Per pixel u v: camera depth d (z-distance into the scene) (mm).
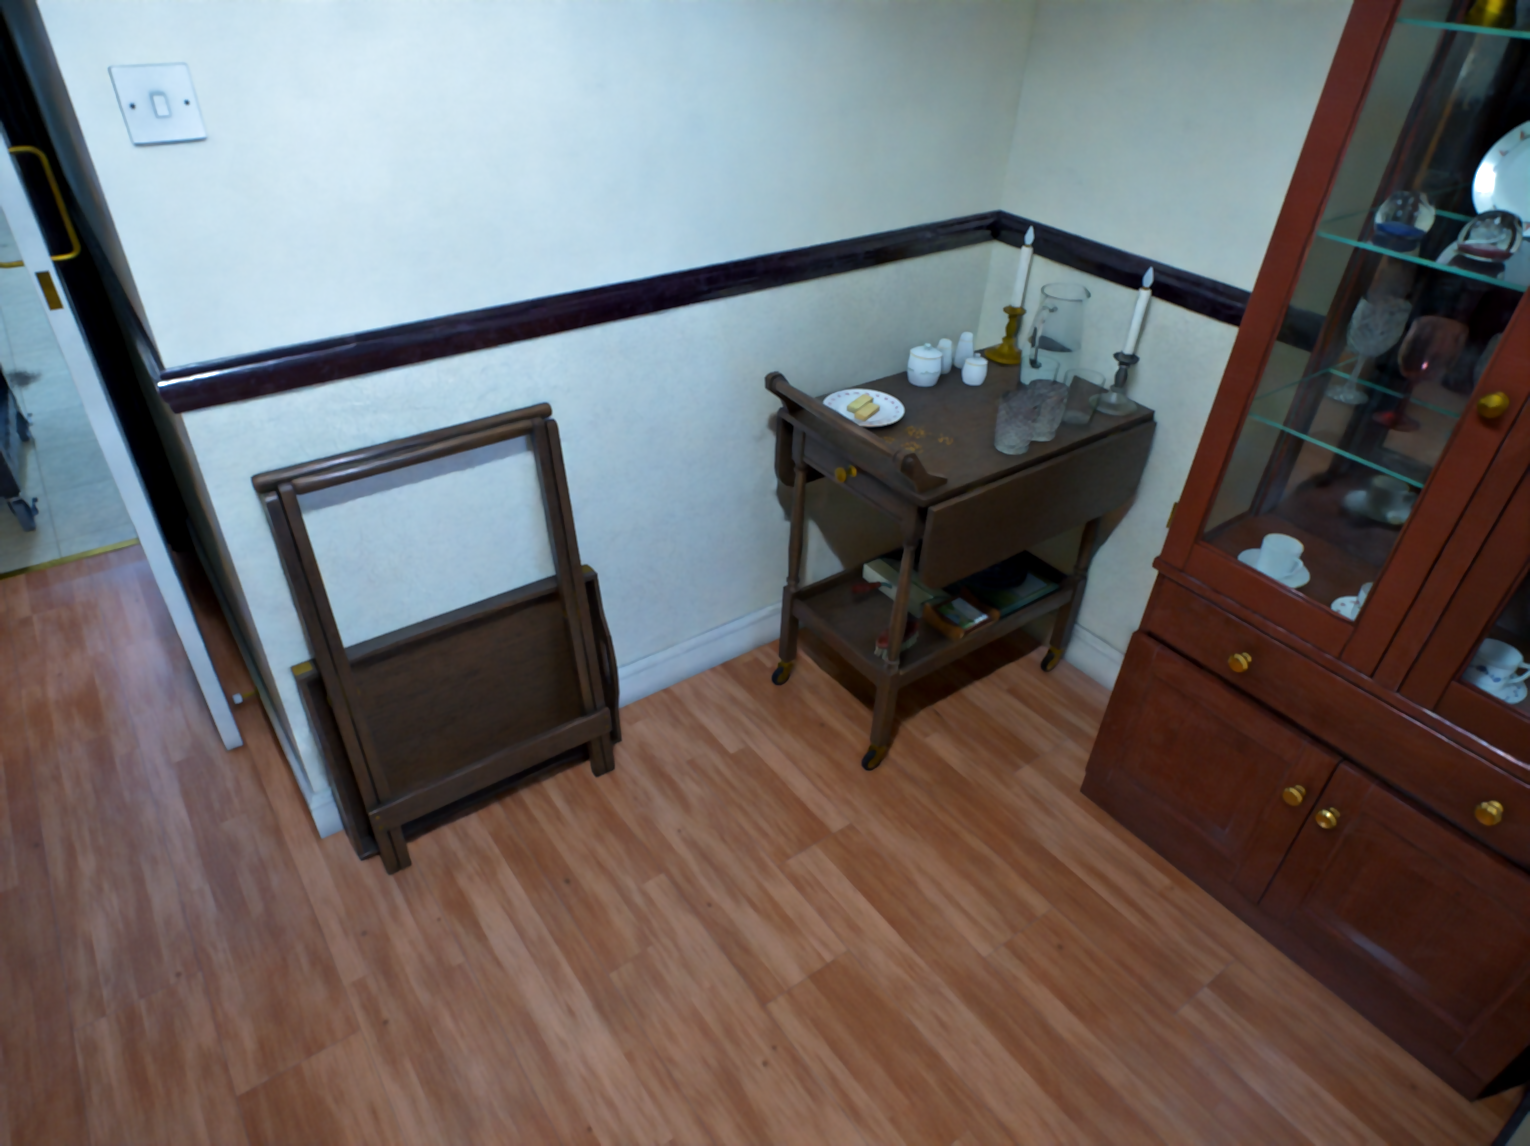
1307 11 1545
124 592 2512
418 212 1426
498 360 1623
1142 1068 1586
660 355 1815
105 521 2776
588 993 1657
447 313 1530
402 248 1439
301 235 1349
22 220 1416
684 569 2146
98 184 1229
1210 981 1718
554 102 1463
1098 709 2284
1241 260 1759
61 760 2040
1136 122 1837
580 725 1944
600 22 1443
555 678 2019
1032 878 1884
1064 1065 1585
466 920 1764
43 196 2108
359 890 1807
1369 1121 1529
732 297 1846
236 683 2250
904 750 2152
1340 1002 1694
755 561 2275
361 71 1292
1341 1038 1640
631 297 1693
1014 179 2104
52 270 1467
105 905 1762
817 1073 1560
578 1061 1562
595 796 2012
